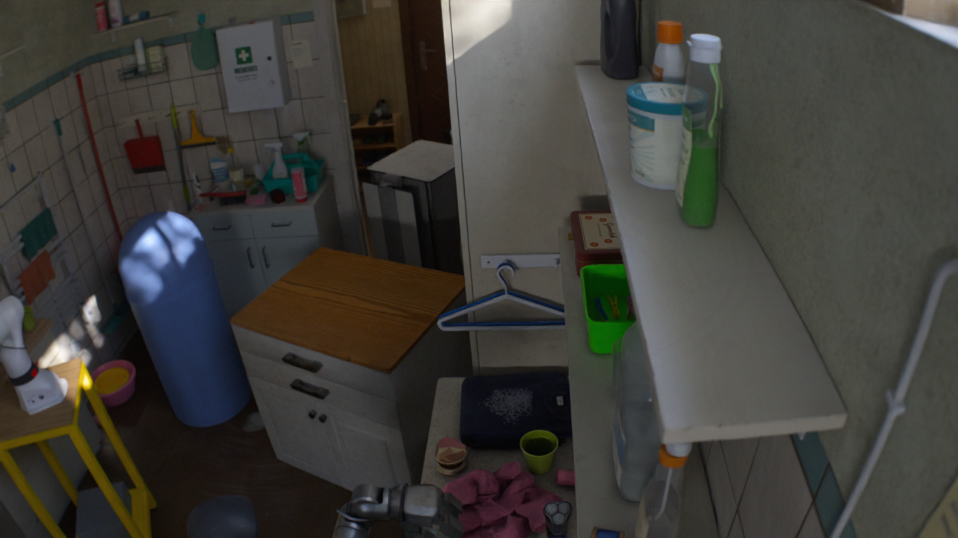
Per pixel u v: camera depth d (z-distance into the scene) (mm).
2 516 2069
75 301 3045
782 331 566
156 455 2876
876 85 400
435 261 3487
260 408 2695
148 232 2616
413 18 4900
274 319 2447
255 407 3182
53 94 2865
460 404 1864
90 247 3315
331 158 3468
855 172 452
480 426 1706
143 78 3232
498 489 1524
